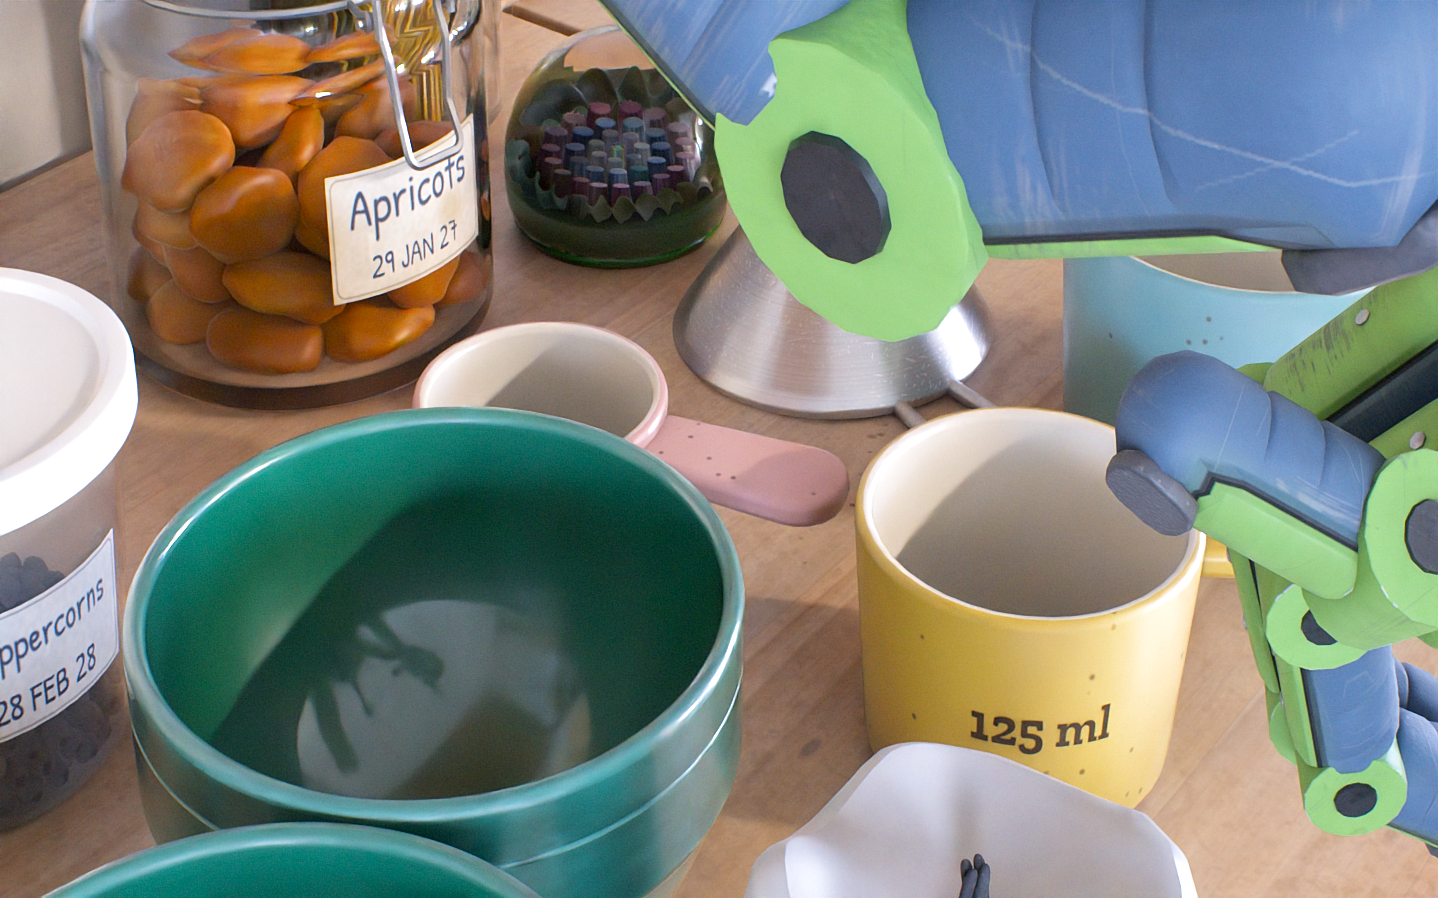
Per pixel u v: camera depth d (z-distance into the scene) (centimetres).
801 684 52.0
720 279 63.4
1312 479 25.0
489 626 47.7
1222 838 48.0
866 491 48.6
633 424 55.8
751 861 47.3
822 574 55.4
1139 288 53.6
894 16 10.5
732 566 42.4
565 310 65.5
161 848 36.2
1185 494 24.9
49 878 46.7
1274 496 25.0
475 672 47.7
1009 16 10.0
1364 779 30.8
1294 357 30.3
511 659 47.6
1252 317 52.5
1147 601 45.5
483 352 55.8
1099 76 9.7
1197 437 24.8
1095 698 45.9
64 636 46.9
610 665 46.8
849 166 10.6
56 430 45.8
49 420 46.1
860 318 11.2
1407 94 9.0
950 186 10.4
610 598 46.8
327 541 46.6
